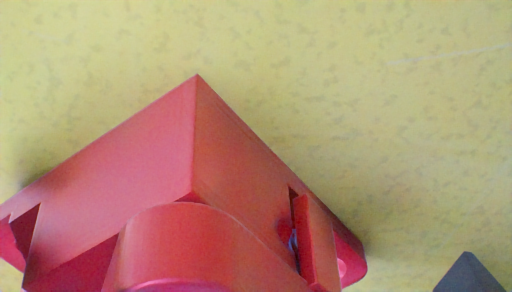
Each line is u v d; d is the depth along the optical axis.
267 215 0.081
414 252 0.108
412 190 0.099
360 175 0.096
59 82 0.084
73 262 0.075
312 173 0.096
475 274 0.100
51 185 0.090
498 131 0.092
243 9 0.079
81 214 0.080
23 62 0.082
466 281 0.102
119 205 0.076
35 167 0.093
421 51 0.083
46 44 0.081
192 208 0.068
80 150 0.091
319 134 0.091
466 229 0.105
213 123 0.081
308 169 0.095
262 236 0.077
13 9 0.077
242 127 0.088
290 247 0.085
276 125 0.090
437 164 0.096
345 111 0.089
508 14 0.080
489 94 0.088
